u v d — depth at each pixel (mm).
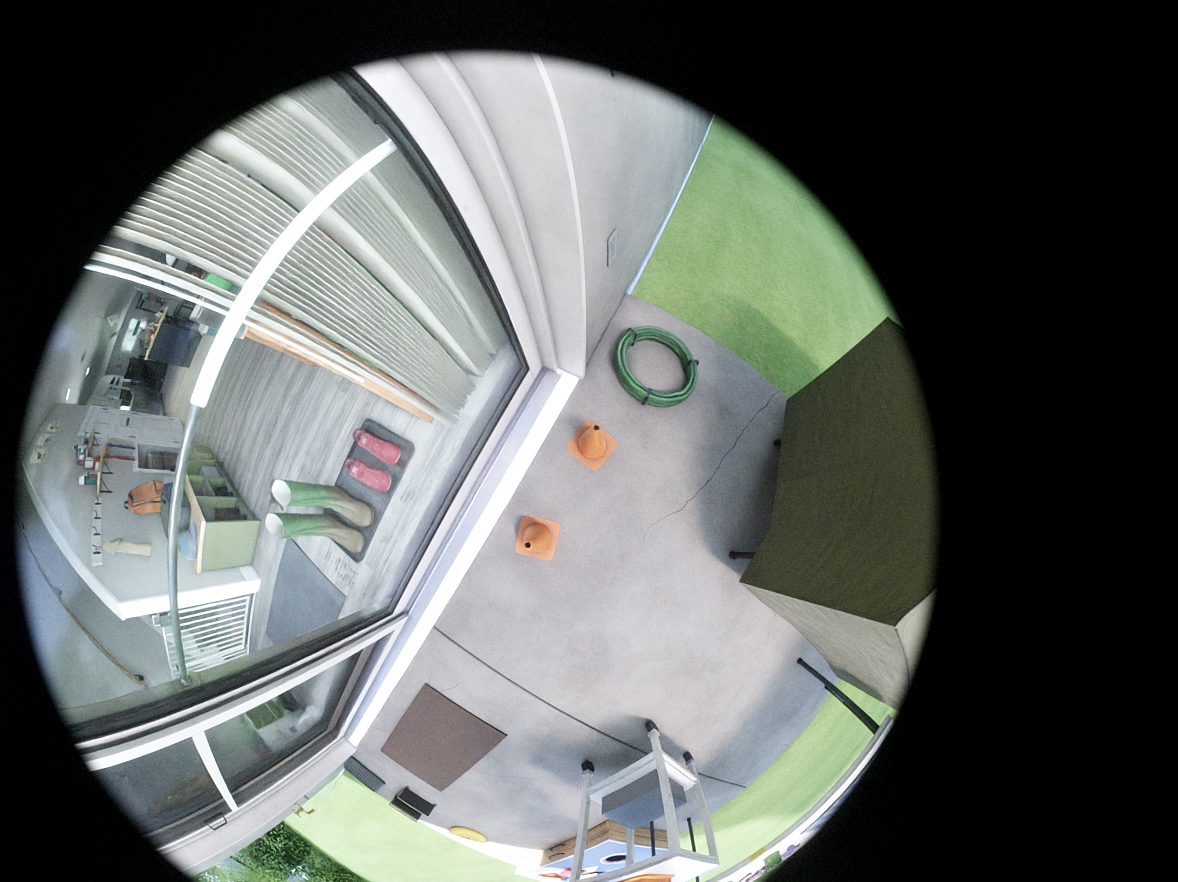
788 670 636
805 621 385
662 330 789
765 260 589
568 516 994
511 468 1057
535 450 1028
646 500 905
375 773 1347
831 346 502
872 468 166
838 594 215
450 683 1147
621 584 934
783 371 696
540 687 1023
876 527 146
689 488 850
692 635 836
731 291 744
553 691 1006
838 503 279
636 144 190
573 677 983
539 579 1028
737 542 783
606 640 947
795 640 641
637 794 598
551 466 1011
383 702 1274
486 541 1089
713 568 817
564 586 999
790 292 567
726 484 798
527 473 1038
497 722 1080
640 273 929
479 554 1099
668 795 456
